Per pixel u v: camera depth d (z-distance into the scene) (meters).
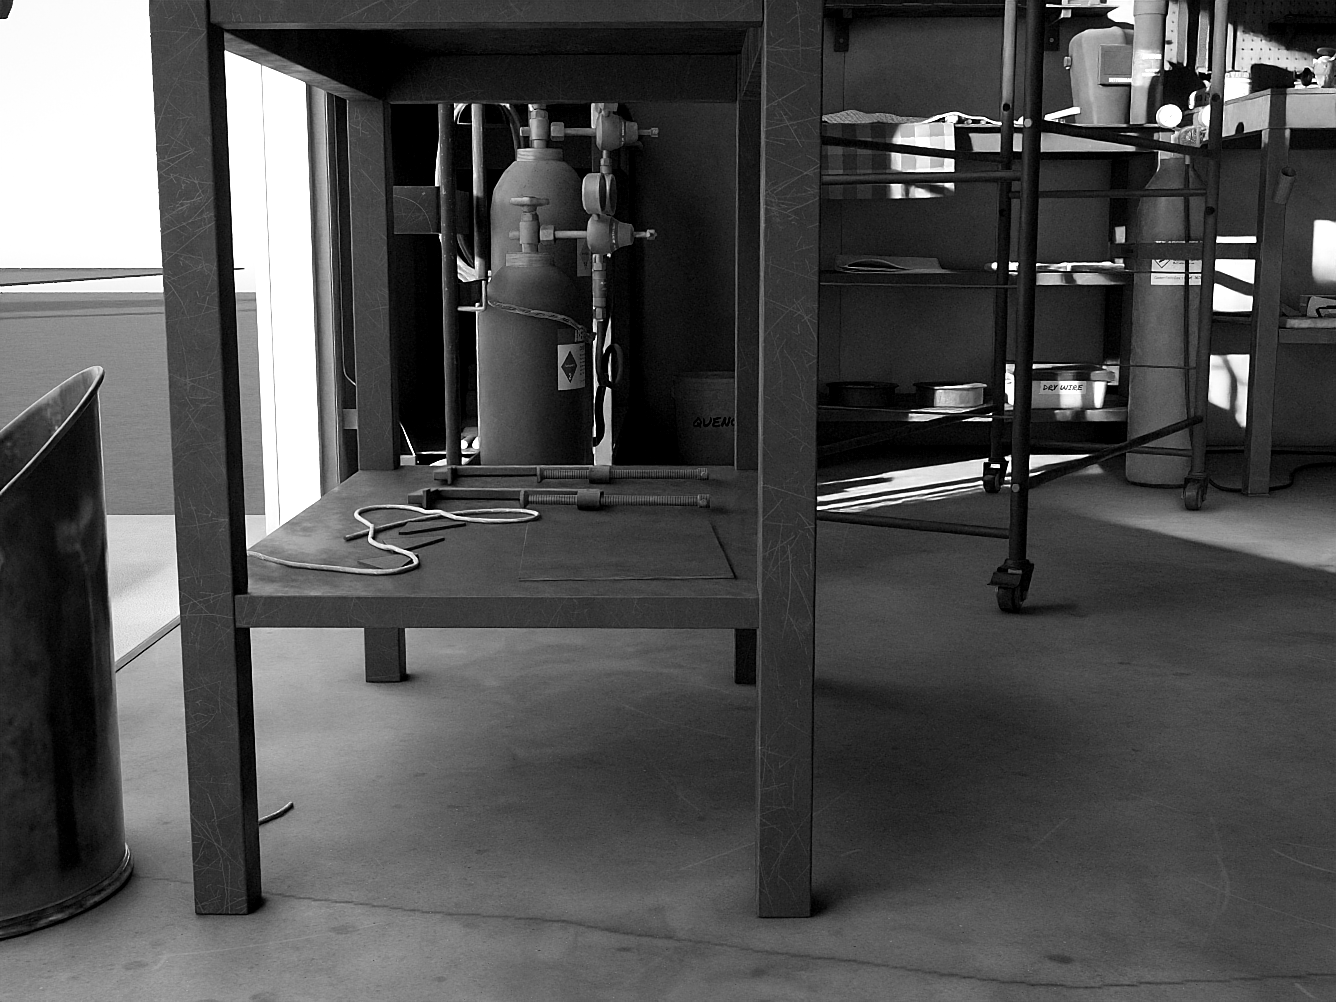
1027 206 2.592
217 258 1.391
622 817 1.738
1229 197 4.715
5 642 1.409
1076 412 4.312
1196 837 1.678
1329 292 4.755
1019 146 4.204
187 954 1.407
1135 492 3.951
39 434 1.631
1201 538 3.346
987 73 4.668
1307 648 2.450
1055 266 4.287
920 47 4.659
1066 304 4.771
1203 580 2.936
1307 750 1.963
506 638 2.516
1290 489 3.996
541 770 1.892
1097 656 2.404
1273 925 1.464
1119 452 3.123
